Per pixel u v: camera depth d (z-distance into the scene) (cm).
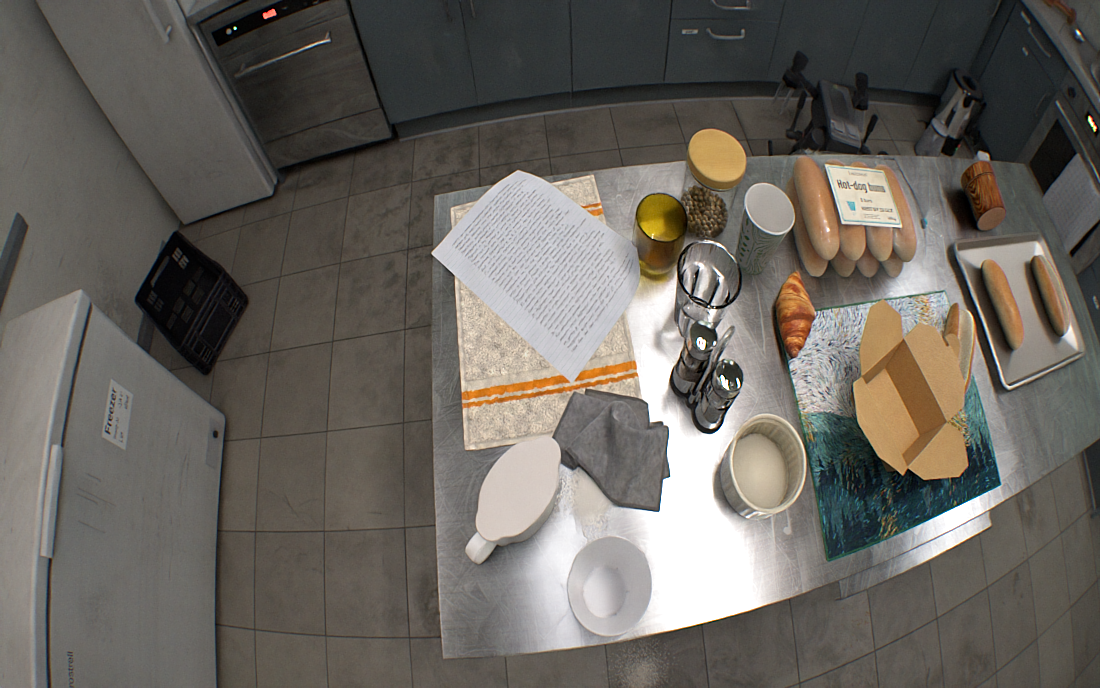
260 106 176.1
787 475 62.0
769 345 70.2
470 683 132.9
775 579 57.7
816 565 57.6
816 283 73.5
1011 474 57.1
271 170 205.8
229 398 174.1
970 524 59.9
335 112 187.9
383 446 163.2
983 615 118.4
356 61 170.9
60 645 67.8
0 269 95.8
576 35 177.7
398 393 170.2
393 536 151.5
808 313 67.1
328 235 199.7
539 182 83.9
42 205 118.0
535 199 82.4
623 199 81.8
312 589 145.4
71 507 83.4
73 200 136.2
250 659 135.7
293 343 181.1
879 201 68.1
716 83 207.2
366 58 175.4
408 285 186.6
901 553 56.2
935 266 73.2
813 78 195.5
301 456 163.4
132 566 103.0
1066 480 128.7
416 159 211.6
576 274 76.3
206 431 152.6
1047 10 120.2
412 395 169.6
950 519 56.6
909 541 56.6
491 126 215.5
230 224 209.5
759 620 133.0
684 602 57.9
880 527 58.1
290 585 146.0
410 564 147.8
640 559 50.8
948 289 71.2
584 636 57.4
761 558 58.9
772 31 176.6
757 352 69.9
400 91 188.2
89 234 147.2
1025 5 125.1
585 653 134.6
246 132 183.3
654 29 177.1
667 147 204.2
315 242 199.0
